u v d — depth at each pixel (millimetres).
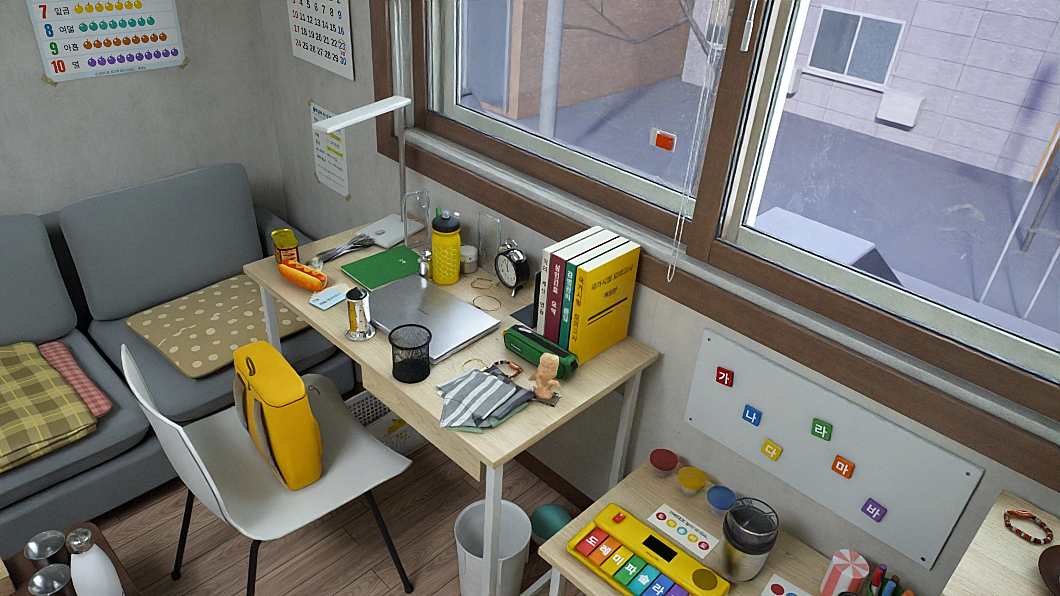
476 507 1971
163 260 2363
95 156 2415
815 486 1607
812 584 1558
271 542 2118
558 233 1895
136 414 2042
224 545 2100
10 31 2115
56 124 2296
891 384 1393
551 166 1931
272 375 1611
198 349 2179
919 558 1488
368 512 2231
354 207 2622
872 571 1596
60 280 2194
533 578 2068
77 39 2239
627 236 1757
